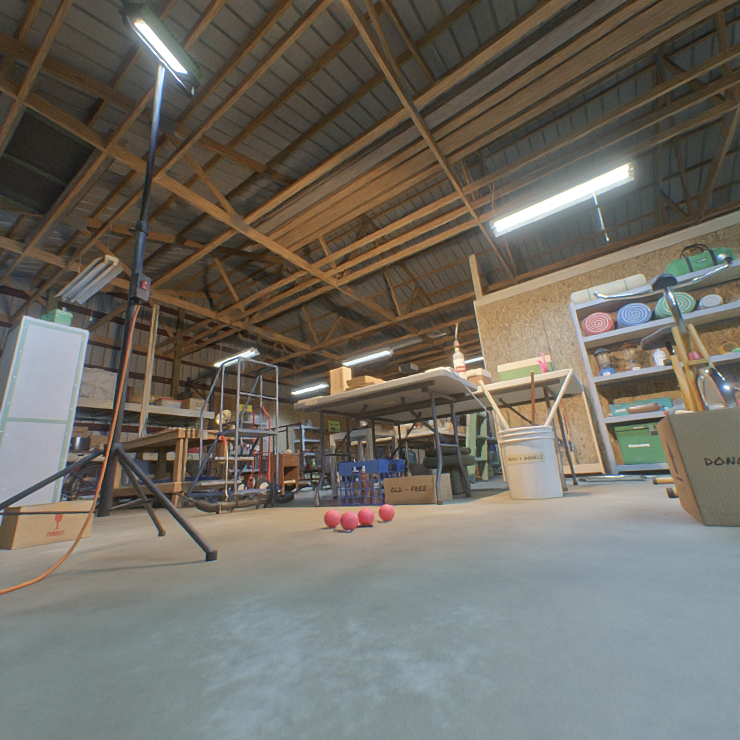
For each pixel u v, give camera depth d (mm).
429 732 255
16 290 6339
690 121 3440
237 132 4394
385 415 2993
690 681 294
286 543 1070
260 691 319
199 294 9287
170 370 8292
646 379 3712
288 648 394
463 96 3106
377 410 2860
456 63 4206
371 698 296
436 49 3974
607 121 3297
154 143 1507
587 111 5522
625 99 5354
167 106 3818
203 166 4810
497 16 3765
